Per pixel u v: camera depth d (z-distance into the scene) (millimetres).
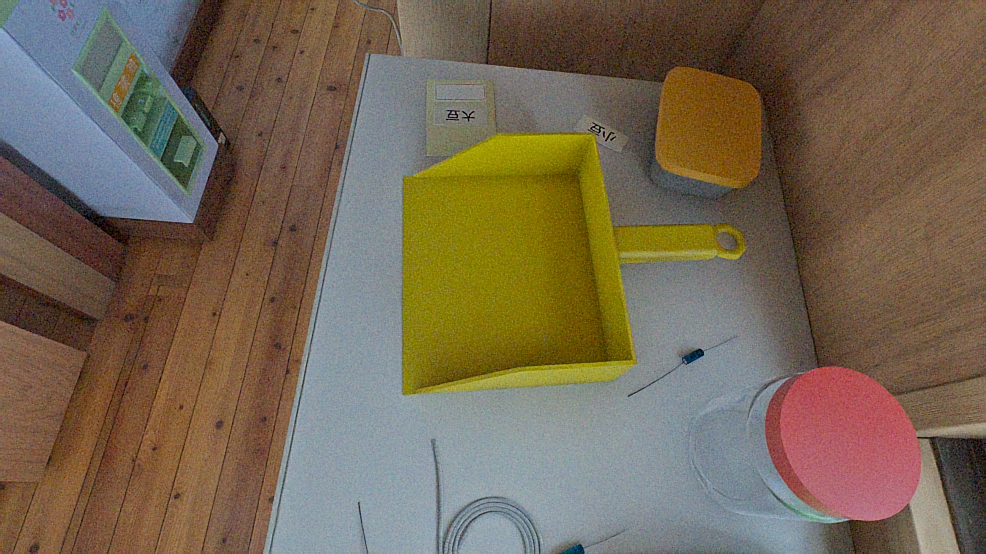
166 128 1250
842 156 403
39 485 1210
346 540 333
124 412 1293
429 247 420
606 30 581
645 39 590
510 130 479
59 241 1216
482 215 435
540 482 358
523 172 452
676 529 353
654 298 423
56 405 1204
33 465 1147
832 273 405
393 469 353
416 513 343
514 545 341
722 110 448
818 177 430
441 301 401
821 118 432
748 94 458
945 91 314
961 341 292
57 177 1210
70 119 1006
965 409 280
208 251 1488
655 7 550
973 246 289
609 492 359
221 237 1510
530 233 433
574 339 398
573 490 358
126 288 1422
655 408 386
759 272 442
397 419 366
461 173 445
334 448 355
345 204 432
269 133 1671
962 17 305
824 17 436
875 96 372
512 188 449
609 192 461
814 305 424
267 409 1329
